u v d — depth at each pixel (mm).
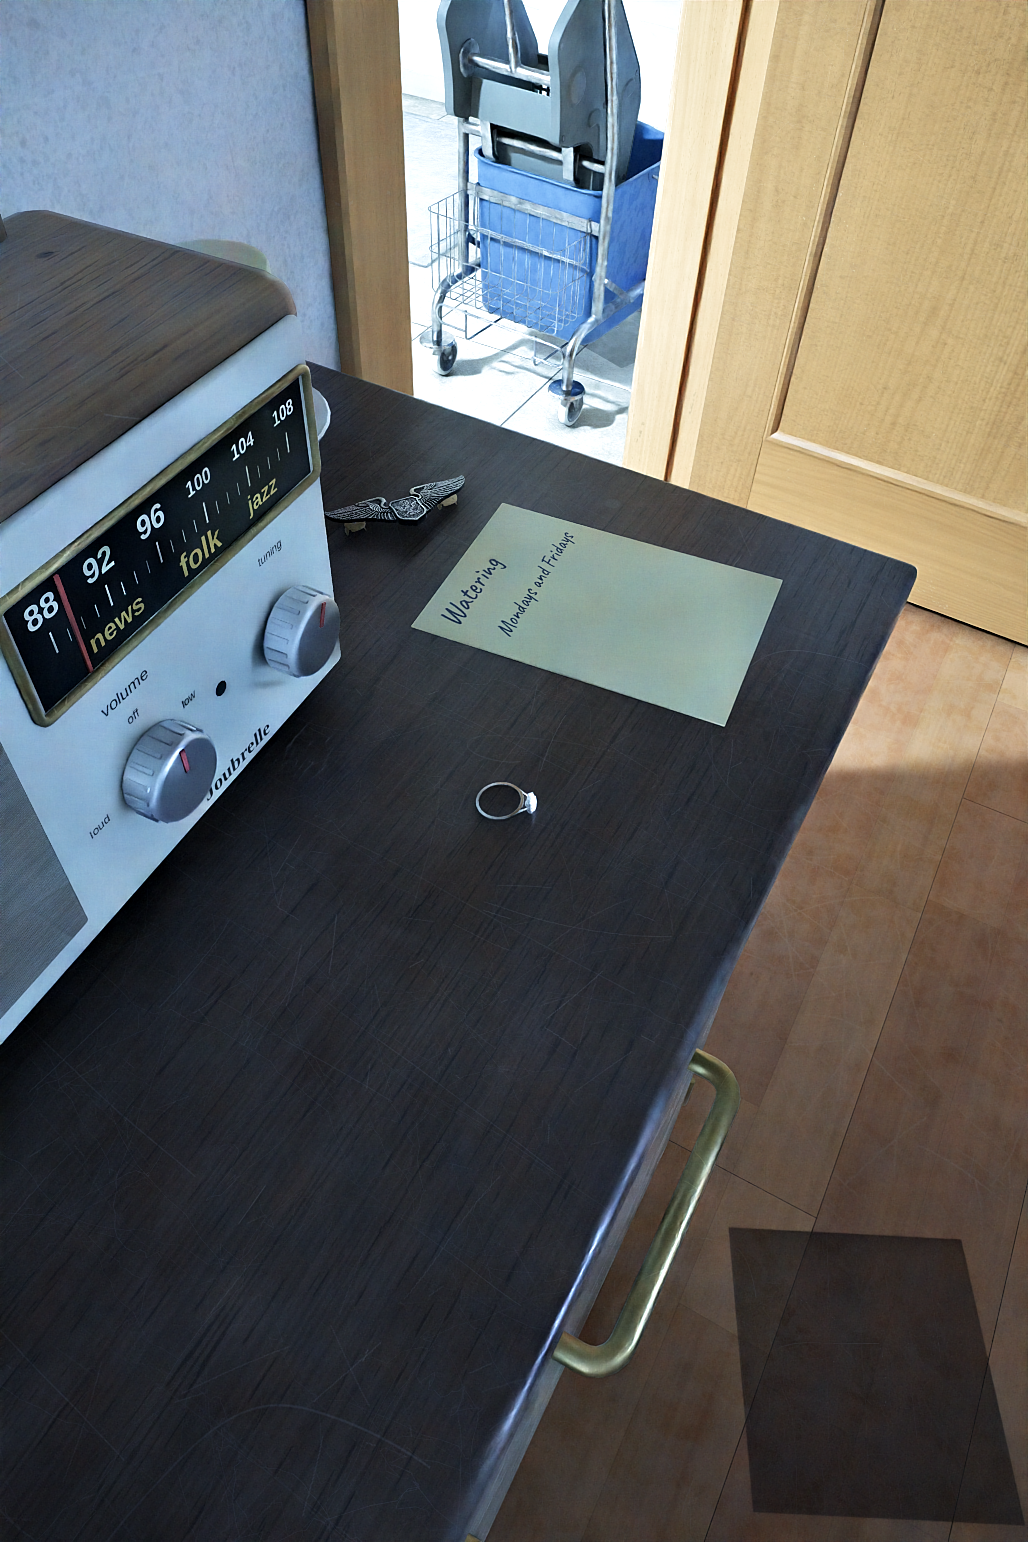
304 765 425
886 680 1678
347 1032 350
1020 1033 1281
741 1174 1155
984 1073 1245
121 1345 287
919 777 1546
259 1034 348
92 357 288
